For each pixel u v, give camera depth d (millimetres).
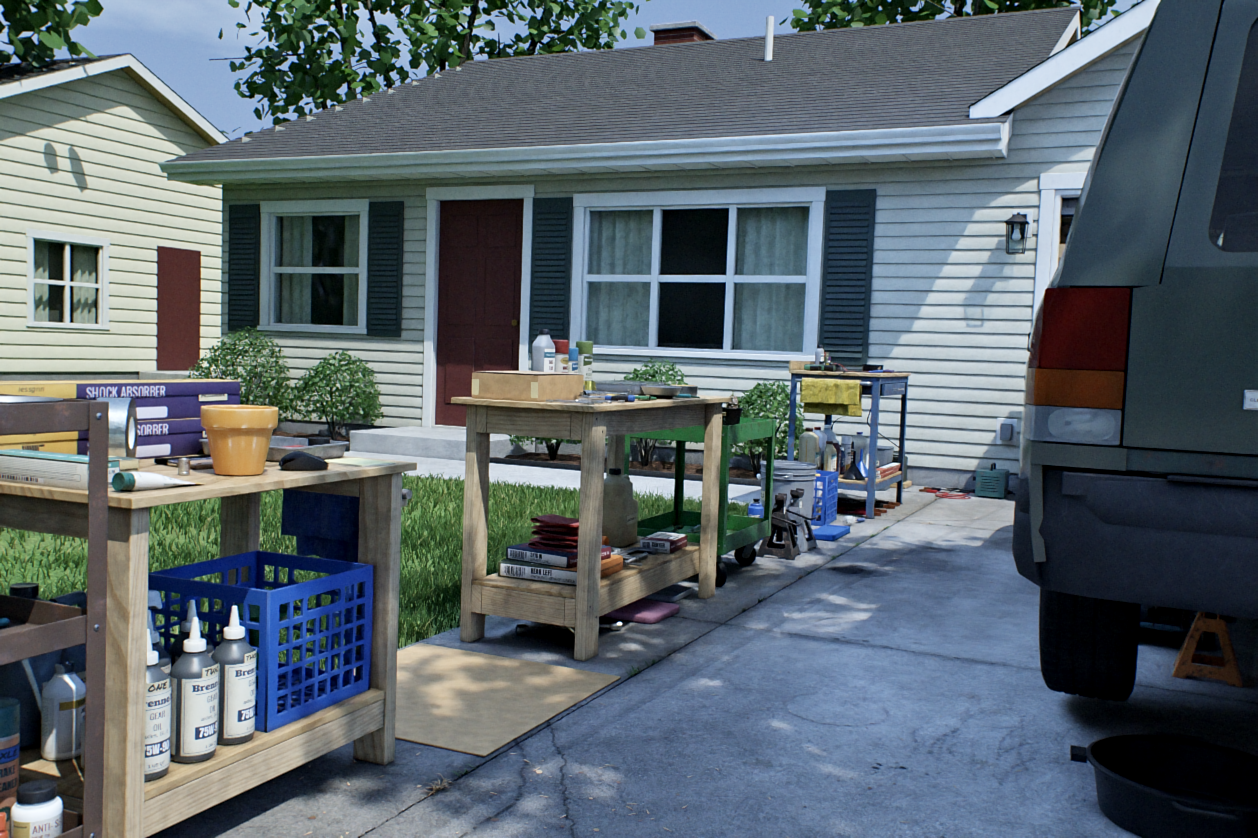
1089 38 7822
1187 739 2623
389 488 2537
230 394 2658
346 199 10791
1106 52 7926
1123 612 2850
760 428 4961
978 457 8485
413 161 9898
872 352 8772
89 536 1776
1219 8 2162
